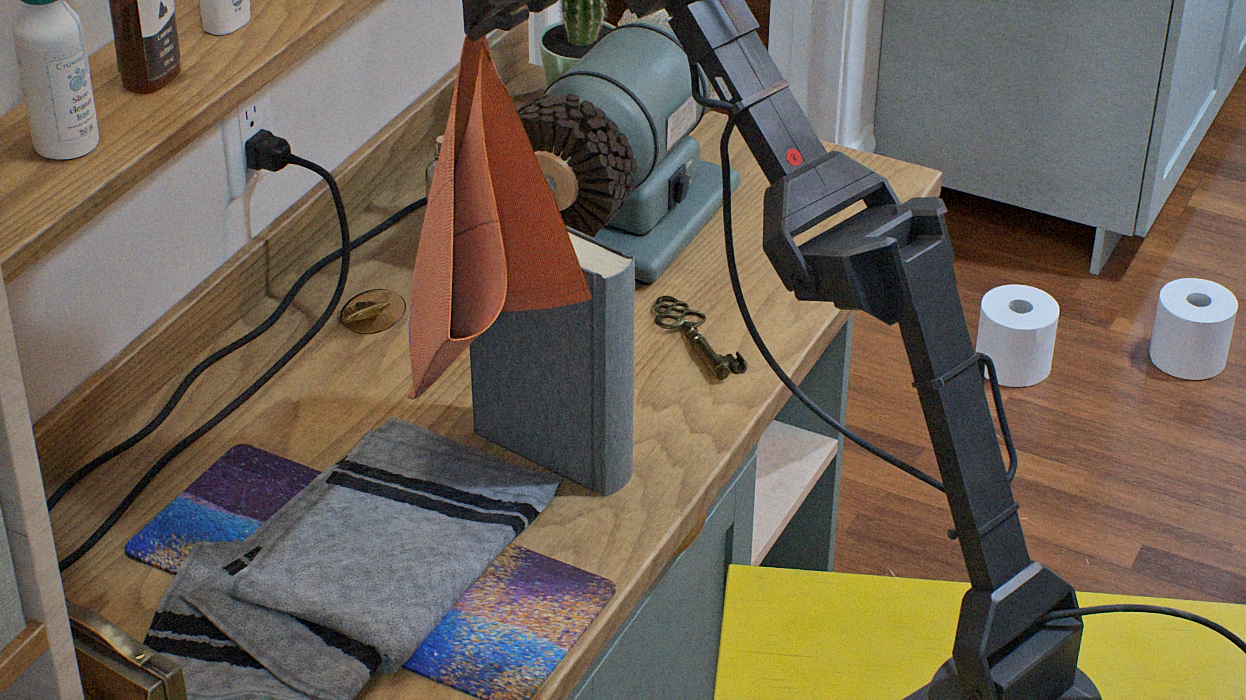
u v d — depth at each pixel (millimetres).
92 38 1782
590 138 1995
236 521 1838
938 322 1450
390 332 2060
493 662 1711
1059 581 1532
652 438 1940
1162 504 3238
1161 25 3415
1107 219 3643
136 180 1662
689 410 1972
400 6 2211
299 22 1828
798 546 2638
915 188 2272
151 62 1715
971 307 3629
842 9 3451
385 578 1742
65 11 1599
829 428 2517
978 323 3593
